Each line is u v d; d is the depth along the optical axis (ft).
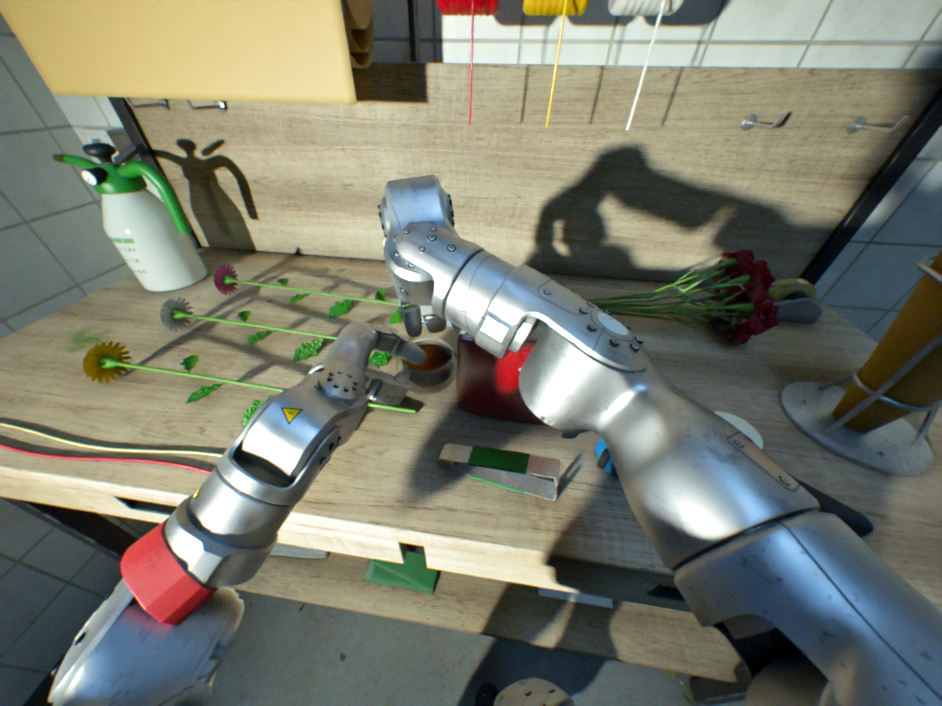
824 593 0.347
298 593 2.783
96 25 1.490
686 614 2.712
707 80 1.720
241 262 2.600
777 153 1.870
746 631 0.398
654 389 0.588
